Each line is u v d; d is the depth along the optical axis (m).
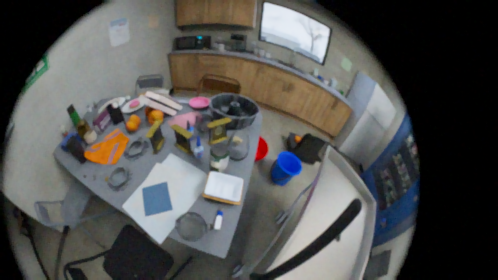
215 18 0.961
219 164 0.472
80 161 0.547
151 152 0.599
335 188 0.582
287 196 1.320
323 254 0.417
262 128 1.818
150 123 0.656
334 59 0.852
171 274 0.955
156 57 1.433
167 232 0.437
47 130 0.514
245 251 1.068
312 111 1.625
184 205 0.485
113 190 0.495
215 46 1.470
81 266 0.829
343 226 0.144
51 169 0.694
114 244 0.641
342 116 1.335
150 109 0.671
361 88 0.744
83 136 0.637
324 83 1.206
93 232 1.052
